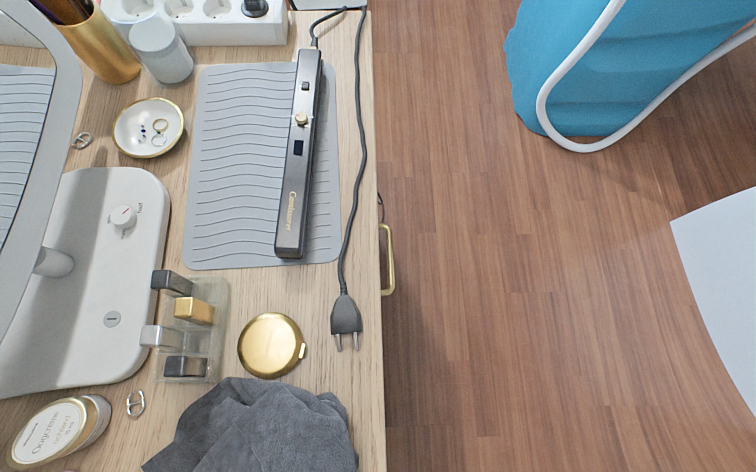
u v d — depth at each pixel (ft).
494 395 3.780
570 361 3.900
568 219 4.397
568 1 3.532
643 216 4.432
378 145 4.645
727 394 3.860
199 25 1.826
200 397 1.425
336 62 1.930
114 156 1.732
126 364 1.381
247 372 1.457
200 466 1.298
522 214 4.402
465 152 4.643
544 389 3.809
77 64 1.478
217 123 1.793
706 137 4.785
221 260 1.586
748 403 3.834
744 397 3.849
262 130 1.787
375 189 1.714
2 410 1.413
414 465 3.568
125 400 1.416
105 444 1.373
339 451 1.197
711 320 3.997
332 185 1.707
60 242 1.519
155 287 1.293
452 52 5.121
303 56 1.777
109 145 1.749
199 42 1.918
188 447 1.305
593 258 4.255
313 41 1.892
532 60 4.278
